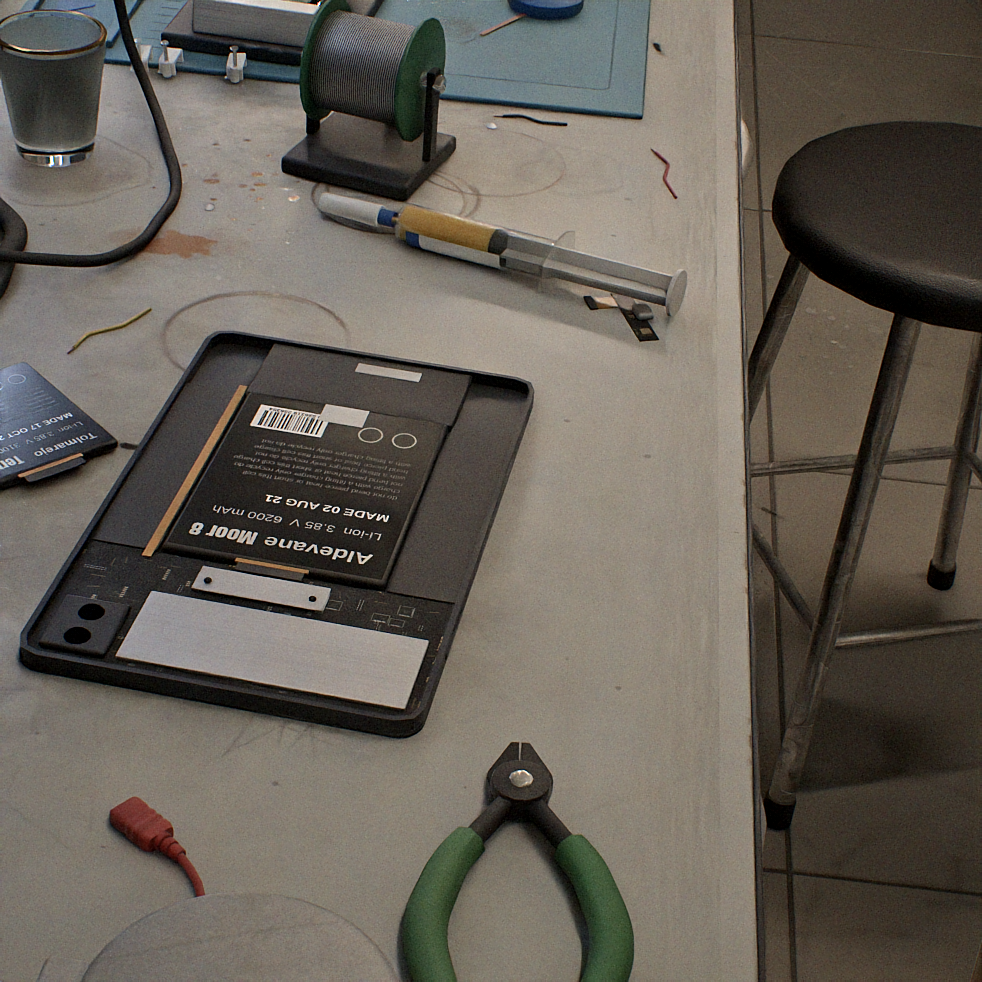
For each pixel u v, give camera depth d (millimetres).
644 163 939
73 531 677
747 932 551
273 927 282
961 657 1924
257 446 713
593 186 916
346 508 687
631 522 704
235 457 707
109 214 861
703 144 960
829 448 2205
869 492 1580
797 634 1935
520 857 568
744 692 634
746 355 804
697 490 723
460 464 716
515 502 709
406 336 796
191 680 609
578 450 739
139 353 771
